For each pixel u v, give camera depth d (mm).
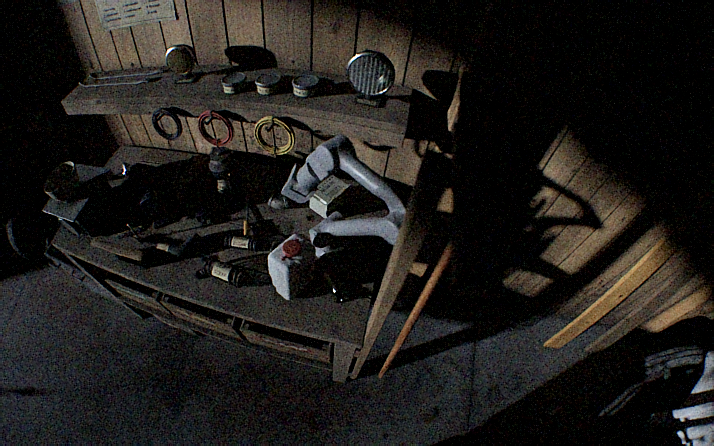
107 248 905
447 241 466
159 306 1314
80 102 812
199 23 774
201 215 1064
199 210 1076
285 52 855
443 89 872
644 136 748
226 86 772
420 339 1805
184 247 970
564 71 702
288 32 795
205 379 1540
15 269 1632
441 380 1677
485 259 301
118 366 1472
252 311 927
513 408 1596
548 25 610
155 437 1301
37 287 1607
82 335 1517
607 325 1934
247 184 1199
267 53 863
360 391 1612
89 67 905
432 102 920
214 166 1030
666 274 1286
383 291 597
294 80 788
